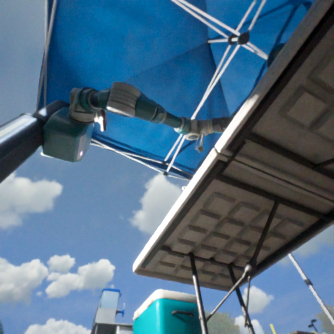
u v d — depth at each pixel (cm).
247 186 74.4
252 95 56.3
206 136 252.6
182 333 121.0
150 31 198.1
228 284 127.5
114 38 187.8
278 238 95.0
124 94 56.8
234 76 242.6
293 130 63.1
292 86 54.9
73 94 79.1
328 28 45.2
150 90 229.0
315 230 91.6
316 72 51.9
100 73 205.0
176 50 230.0
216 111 256.2
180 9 196.3
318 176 75.1
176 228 90.8
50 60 181.1
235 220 88.7
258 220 87.1
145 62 219.7
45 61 164.4
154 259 106.1
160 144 244.1
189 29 218.8
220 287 126.6
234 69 240.5
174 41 220.7
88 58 190.1
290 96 56.6
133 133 234.2
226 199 78.5
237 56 234.1
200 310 80.2
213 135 257.1
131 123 230.3
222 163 66.8
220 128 73.0
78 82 201.4
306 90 54.7
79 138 81.5
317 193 77.2
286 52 48.7
